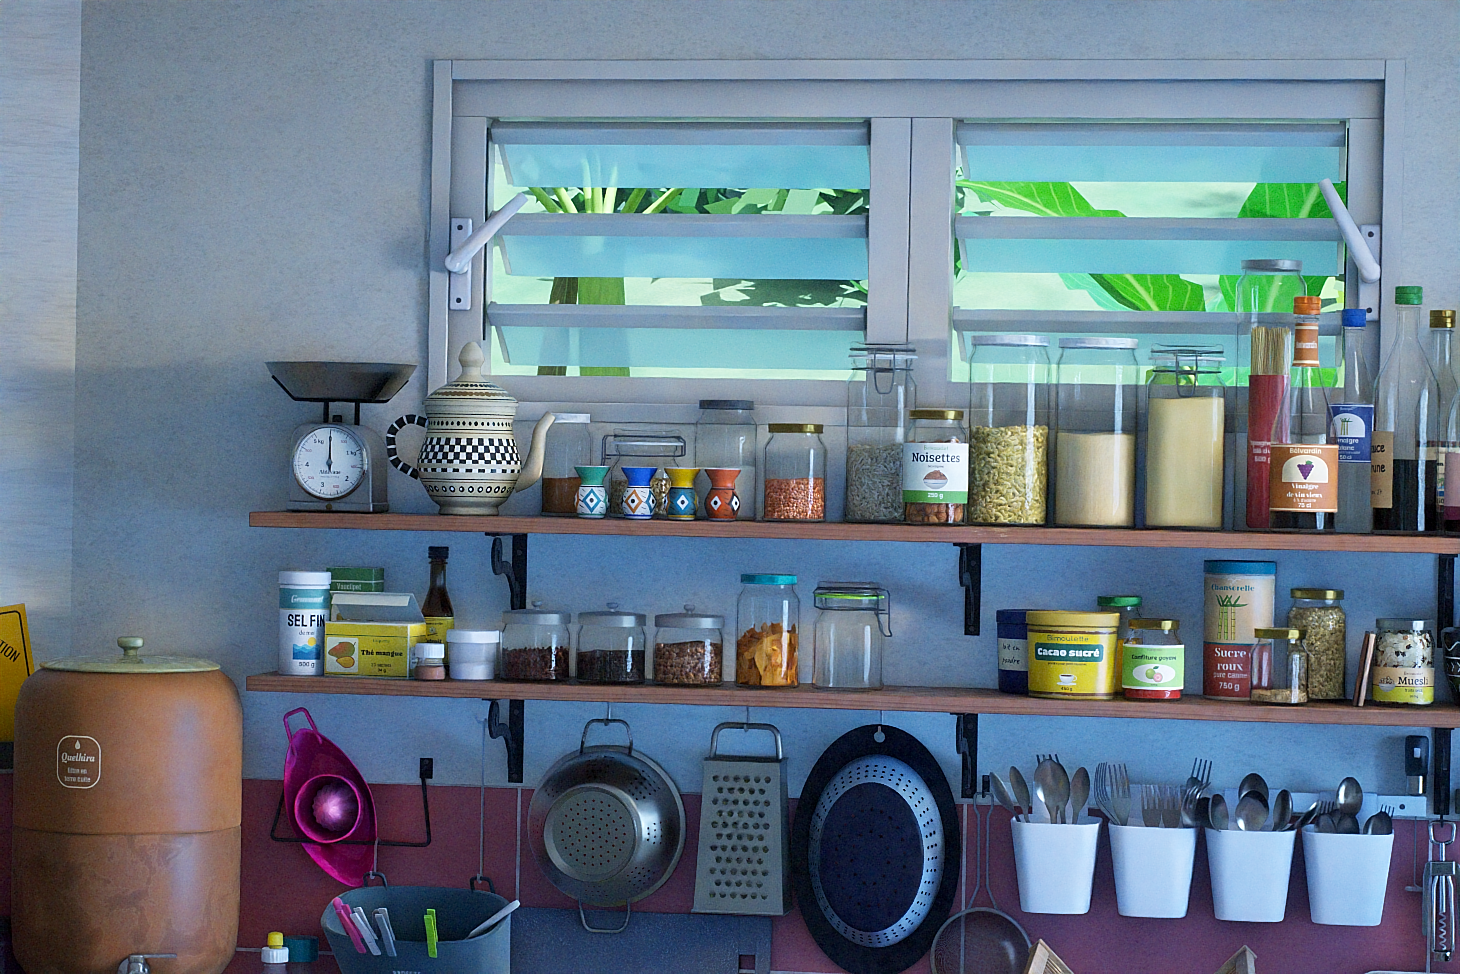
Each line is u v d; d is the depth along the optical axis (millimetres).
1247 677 4492
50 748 4542
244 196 4836
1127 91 4644
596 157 4838
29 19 4851
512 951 4750
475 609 4783
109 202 4869
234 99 4838
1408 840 4564
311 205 4820
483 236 4739
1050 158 4743
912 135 4692
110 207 4869
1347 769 4587
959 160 6362
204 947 4583
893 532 4485
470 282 4786
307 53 4820
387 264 4802
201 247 4847
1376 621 4455
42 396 4863
